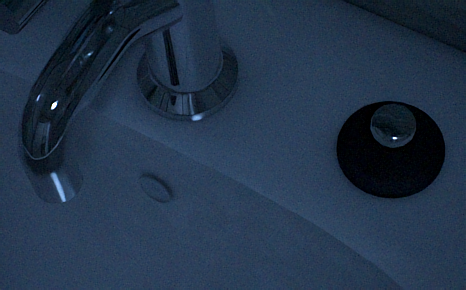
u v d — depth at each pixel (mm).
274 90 506
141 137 507
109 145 532
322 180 480
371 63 510
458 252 458
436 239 462
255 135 495
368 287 481
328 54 514
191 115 497
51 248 620
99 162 553
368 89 503
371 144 478
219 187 502
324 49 516
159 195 537
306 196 478
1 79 537
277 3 532
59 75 400
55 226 618
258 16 528
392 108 466
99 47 405
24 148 406
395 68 507
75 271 613
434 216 467
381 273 463
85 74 403
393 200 473
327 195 476
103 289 607
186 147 496
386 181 470
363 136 481
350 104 499
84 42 404
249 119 499
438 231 464
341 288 500
